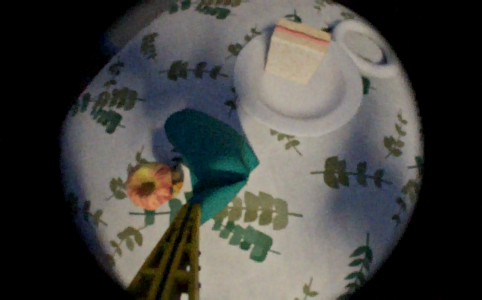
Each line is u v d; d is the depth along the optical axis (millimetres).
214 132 150
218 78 304
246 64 275
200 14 354
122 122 294
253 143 270
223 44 325
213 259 231
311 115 261
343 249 224
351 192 243
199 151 141
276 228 237
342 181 248
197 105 293
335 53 273
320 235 231
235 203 249
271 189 251
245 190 253
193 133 145
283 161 261
